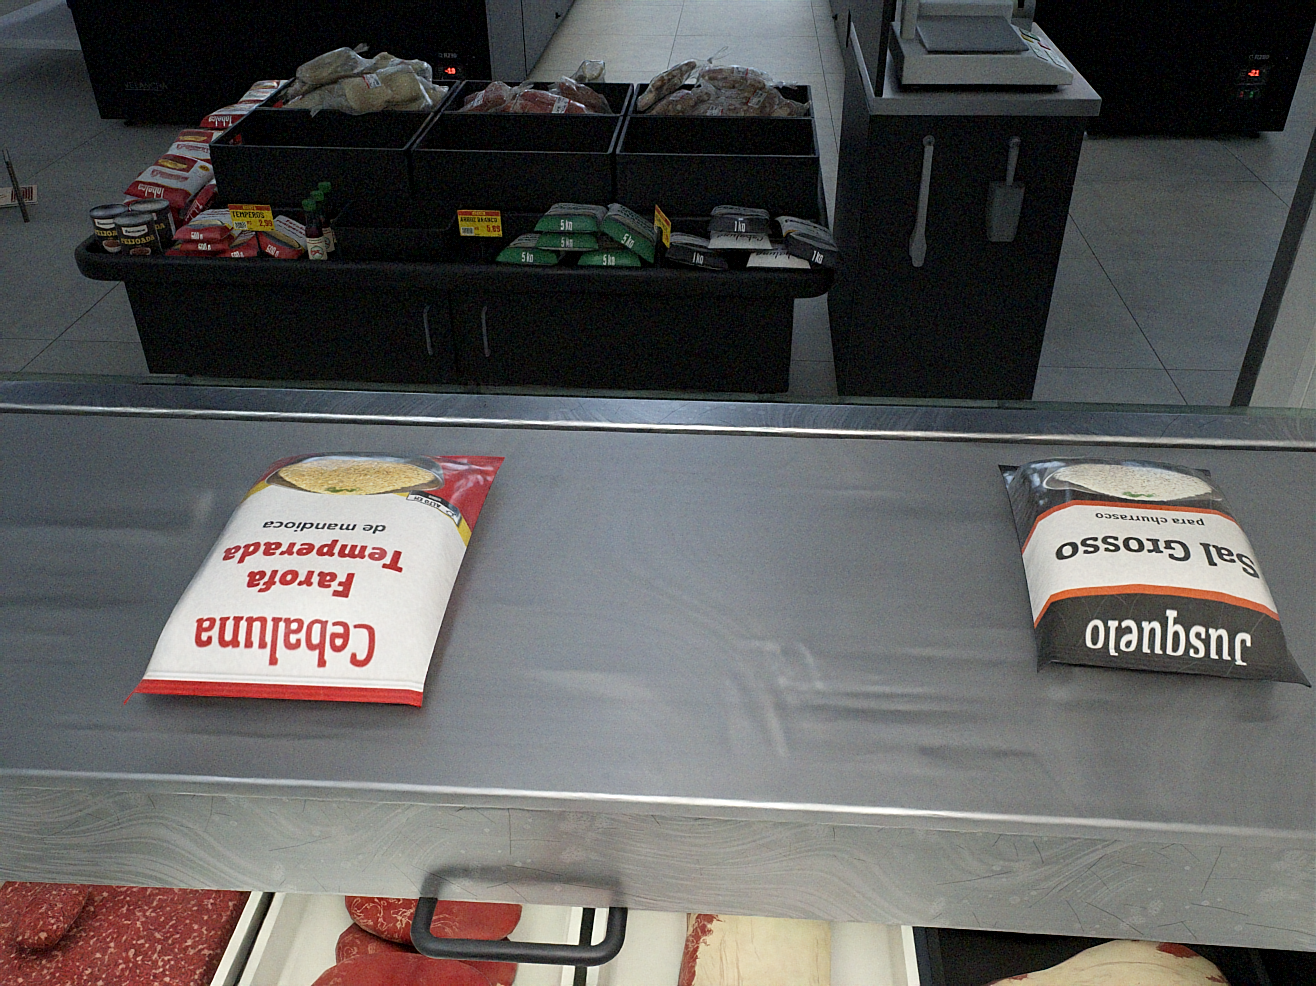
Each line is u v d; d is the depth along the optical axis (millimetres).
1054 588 609
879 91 2786
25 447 790
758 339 3249
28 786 554
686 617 639
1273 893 566
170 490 746
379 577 601
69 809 592
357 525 632
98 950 1066
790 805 530
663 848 579
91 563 683
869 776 543
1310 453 775
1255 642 585
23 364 3631
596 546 693
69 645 623
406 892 611
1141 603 591
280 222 3270
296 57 5406
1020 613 640
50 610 647
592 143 3536
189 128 5664
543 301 3230
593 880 596
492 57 5397
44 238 4491
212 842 599
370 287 3162
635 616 639
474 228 3070
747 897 595
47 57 6784
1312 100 5927
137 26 5383
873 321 3108
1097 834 524
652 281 3088
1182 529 626
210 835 596
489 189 3273
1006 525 709
